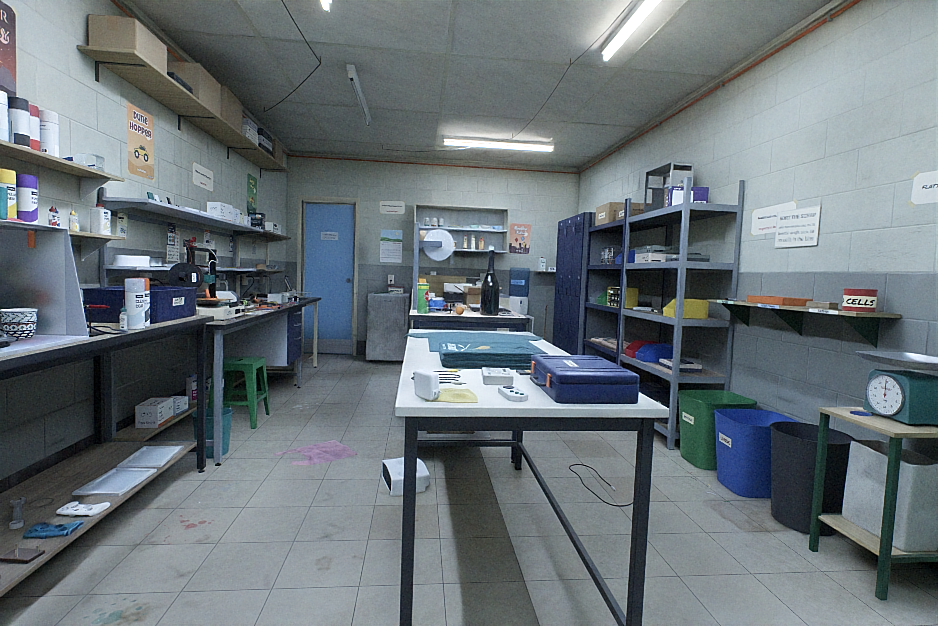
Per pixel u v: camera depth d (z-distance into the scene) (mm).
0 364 1281
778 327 2833
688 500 2495
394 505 2326
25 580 1688
